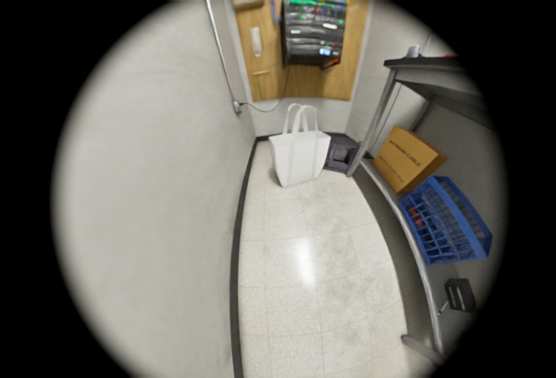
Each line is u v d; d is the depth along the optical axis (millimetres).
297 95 898
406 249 433
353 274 444
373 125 422
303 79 726
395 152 416
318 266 505
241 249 597
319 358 196
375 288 365
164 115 145
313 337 278
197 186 320
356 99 825
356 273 443
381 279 383
